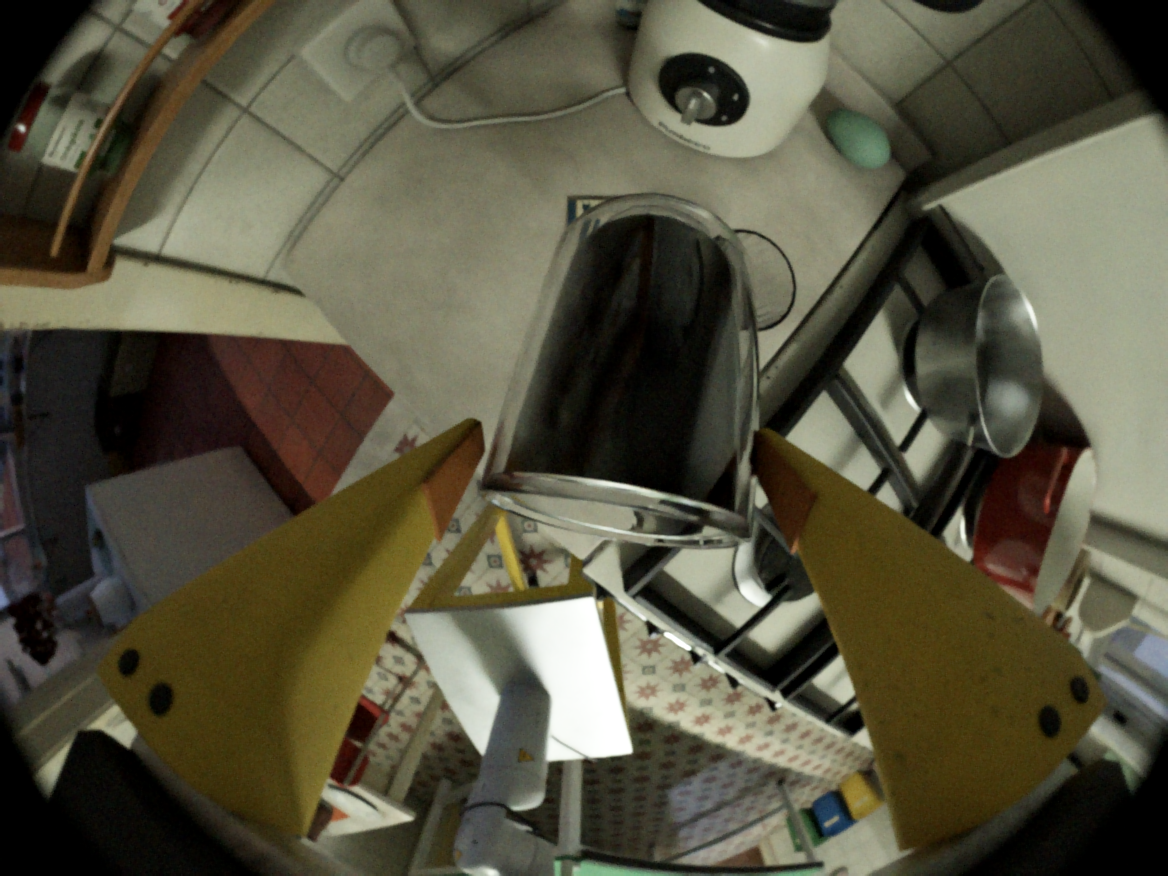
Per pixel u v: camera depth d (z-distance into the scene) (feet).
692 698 4.567
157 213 0.390
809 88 0.548
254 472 3.951
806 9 0.324
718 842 4.569
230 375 3.913
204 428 4.027
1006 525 0.800
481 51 0.879
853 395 0.943
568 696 1.698
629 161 0.923
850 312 1.016
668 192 0.937
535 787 1.071
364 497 0.193
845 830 4.212
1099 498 0.549
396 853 3.510
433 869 2.522
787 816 5.478
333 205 0.929
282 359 3.893
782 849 4.928
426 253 0.962
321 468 4.092
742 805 5.218
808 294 0.974
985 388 0.893
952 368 0.724
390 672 4.549
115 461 3.947
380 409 3.987
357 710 2.955
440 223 0.949
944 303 0.768
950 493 0.609
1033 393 0.662
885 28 0.439
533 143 0.913
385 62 0.540
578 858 2.039
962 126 0.529
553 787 4.962
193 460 3.025
